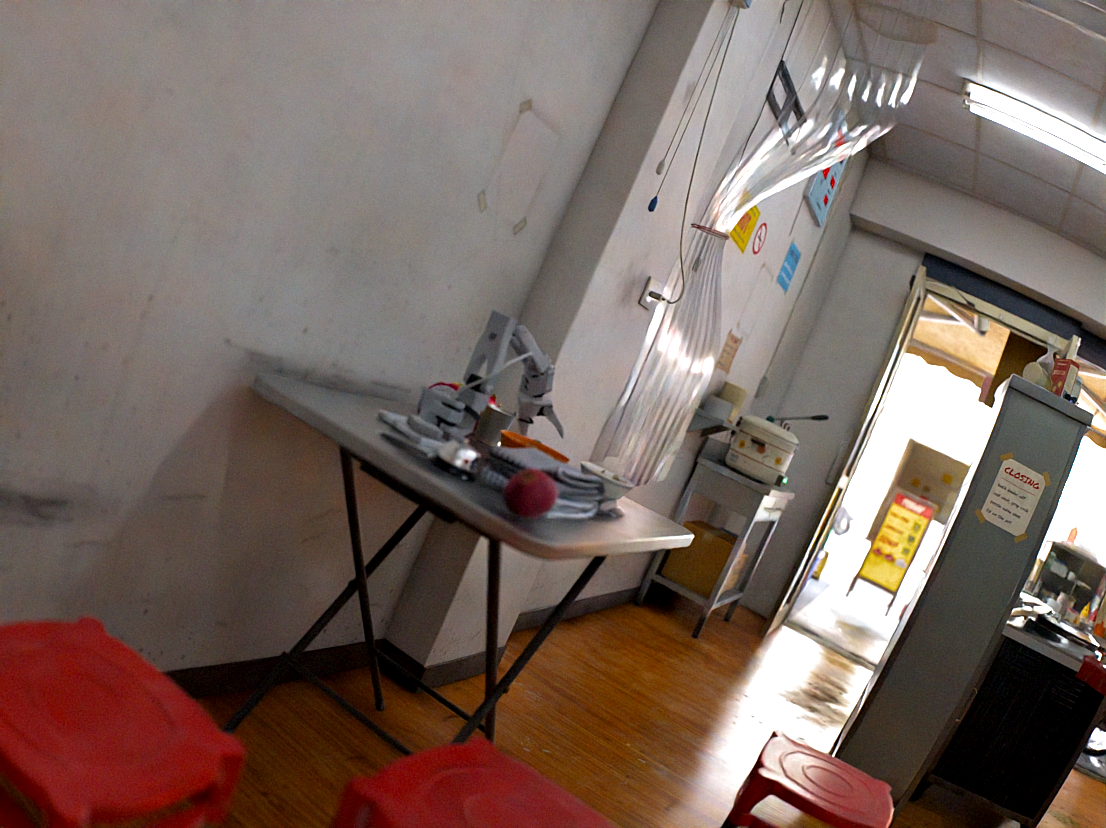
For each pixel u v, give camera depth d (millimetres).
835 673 4276
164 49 1010
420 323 1799
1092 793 3508
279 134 1267
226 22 1075
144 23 957
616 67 2009
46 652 772
